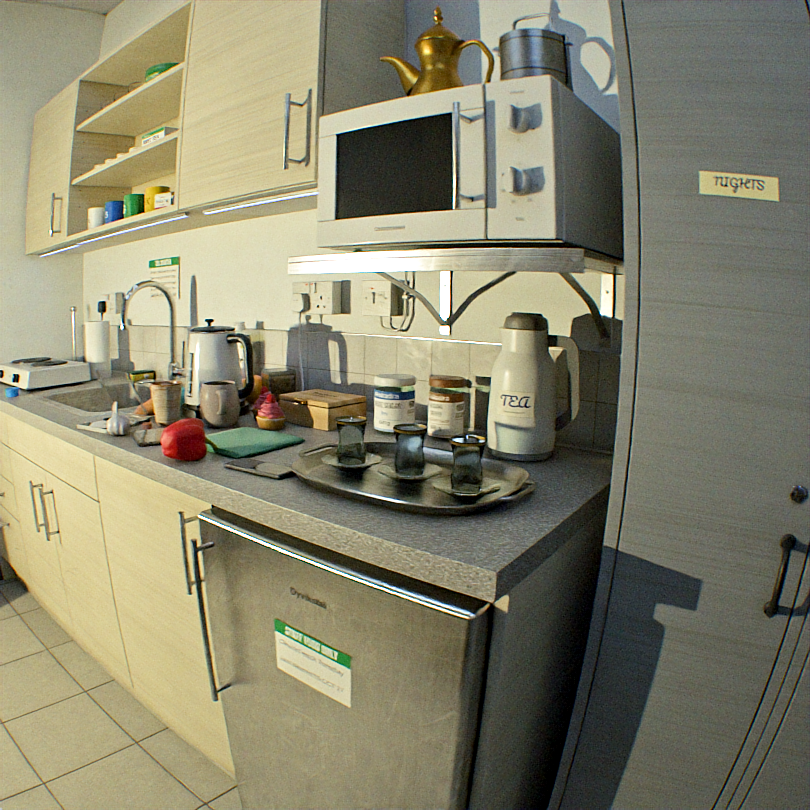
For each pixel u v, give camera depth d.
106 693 1.657
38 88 2.096
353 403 1.453
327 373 1.613
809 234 0.527
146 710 1.605
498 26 1.154
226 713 1.092
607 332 1.124
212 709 1.207
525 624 0.761
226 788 1.316
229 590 0.992
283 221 1.652
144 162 1.695
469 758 0.758
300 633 0.890
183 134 1.401
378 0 1.196
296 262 1.085
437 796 0.770
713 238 0.603
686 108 0.587
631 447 0.710
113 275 2.315
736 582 0.637
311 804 0.977
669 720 0.706
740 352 0.606
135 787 1.264
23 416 1.577
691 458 0.662
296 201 1.411
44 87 2.118
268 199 1.320
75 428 1.339
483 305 1.313
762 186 0.551
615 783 0.766
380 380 1.304
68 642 1.915
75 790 1.200
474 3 1.174
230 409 1.354
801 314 0.551
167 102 1.689
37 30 1.990
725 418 0.629
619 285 1.115
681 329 0.648
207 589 1.038
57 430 1.395
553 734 1.007
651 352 0.677
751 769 0.623
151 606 1.288
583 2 1.019
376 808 0.861
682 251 0.631
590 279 1.151
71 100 1.842
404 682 0.772
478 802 0.775
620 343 1.134
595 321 1.105
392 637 0.773
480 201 0.865
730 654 0.646
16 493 1.879
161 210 1.495
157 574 1.236
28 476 1.743
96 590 1.503
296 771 0.981
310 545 0.889
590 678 0.781
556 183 0.791
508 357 1.103
